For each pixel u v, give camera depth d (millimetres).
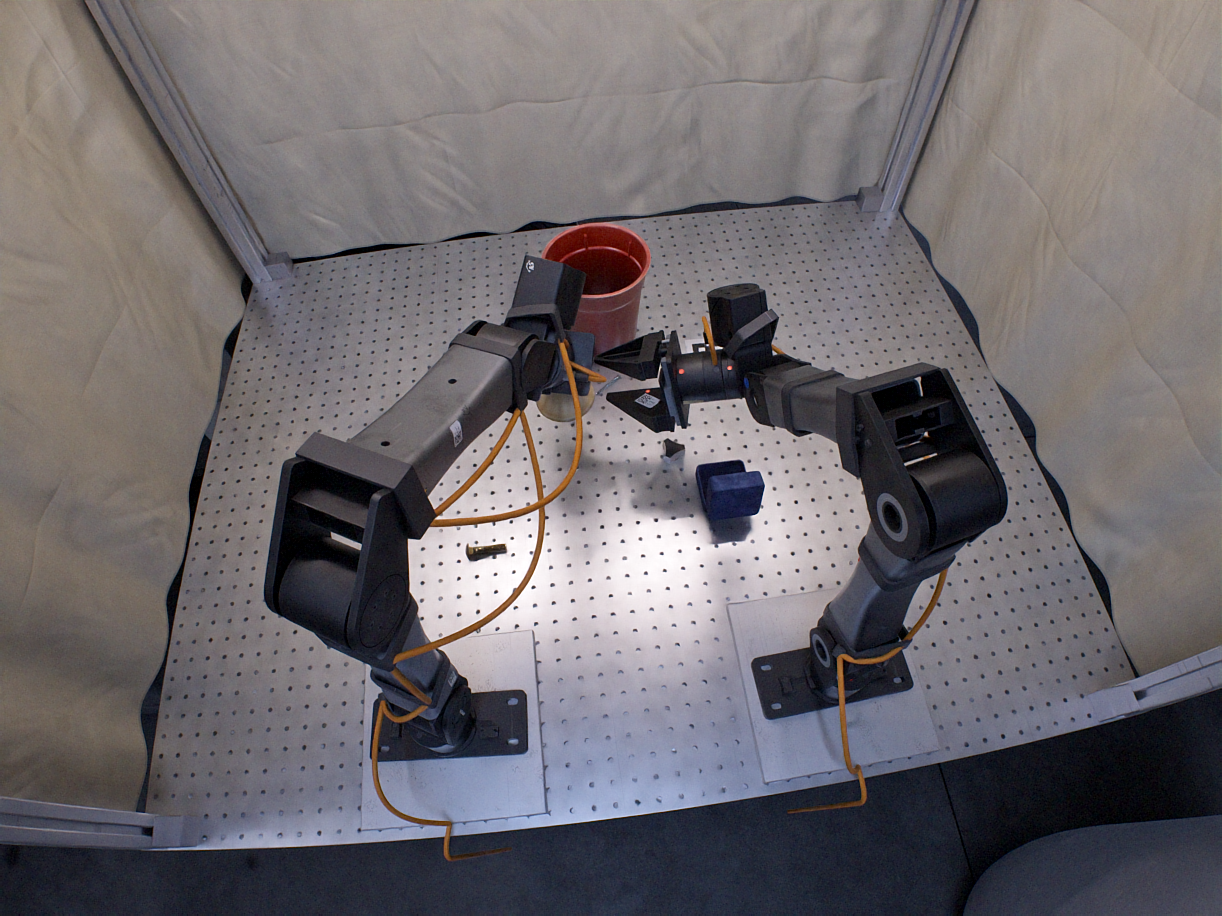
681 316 1081
